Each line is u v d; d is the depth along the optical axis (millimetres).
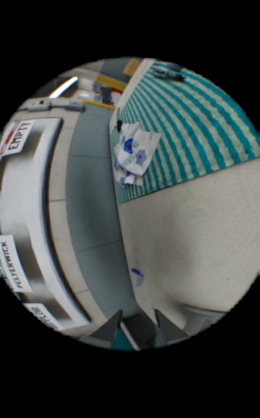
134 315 275
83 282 218
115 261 304
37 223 169
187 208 100
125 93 179
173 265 120
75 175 273
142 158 160
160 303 139
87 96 2488
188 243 98
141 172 165
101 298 230
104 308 218
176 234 118
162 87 67
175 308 94
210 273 61
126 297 287
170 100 71
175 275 113
